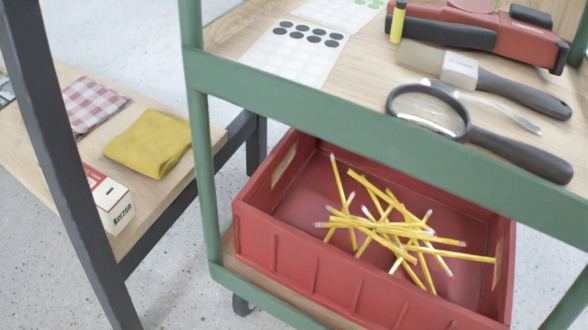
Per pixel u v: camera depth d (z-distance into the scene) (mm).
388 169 723
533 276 772
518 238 851
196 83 391
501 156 318
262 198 600
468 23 455
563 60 403
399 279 449
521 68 450
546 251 822
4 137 699
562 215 259
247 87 360
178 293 729
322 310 552
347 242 626
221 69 365
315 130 345
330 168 749
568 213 255
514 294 741
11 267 728
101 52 1428
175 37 1521
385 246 622
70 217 427
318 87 378
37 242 782
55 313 668
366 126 316
